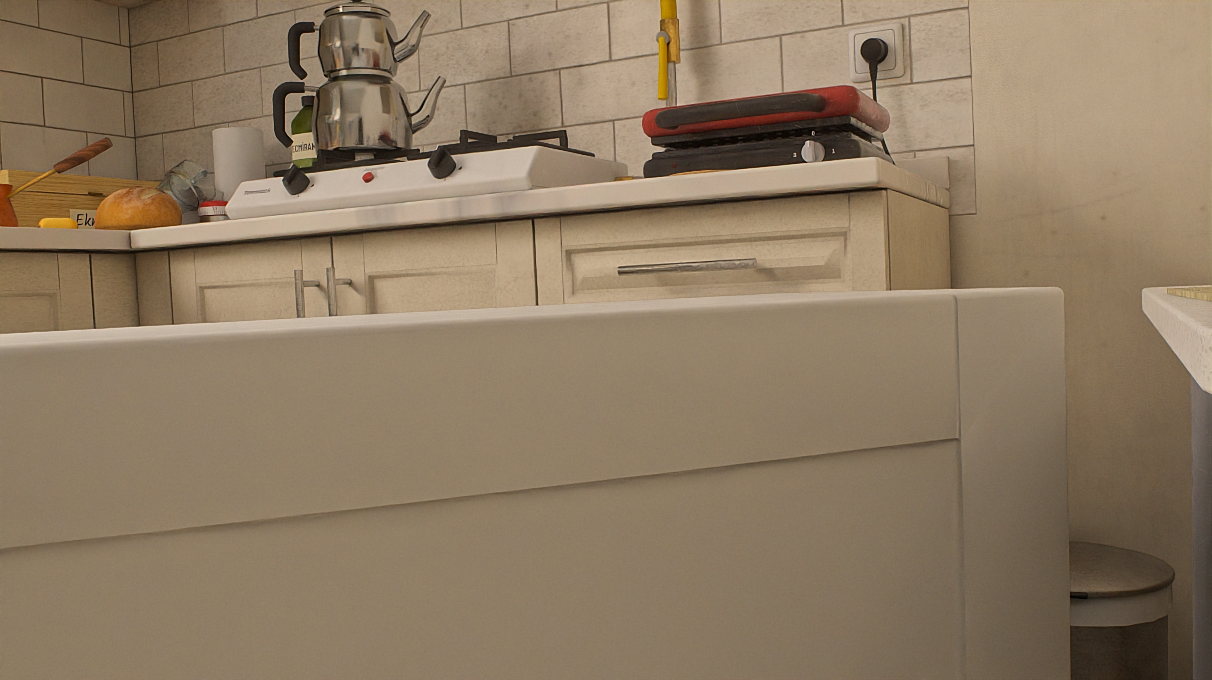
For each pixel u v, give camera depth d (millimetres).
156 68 2296
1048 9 1487
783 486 595
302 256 1491
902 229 1213
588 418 544
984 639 644
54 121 2157
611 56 1803
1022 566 654
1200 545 985
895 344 613
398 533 516
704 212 1215
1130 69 1445
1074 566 1304
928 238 1385
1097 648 1257
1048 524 660
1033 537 656
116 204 1691
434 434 515
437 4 1954
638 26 1775
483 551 532
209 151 2239
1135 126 1447
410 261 1407
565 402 539
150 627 475
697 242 1226
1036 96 1503
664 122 1293
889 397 613
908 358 617
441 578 524
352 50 1655
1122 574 1277
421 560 520
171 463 471
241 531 489
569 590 550
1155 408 1459
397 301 1424
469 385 520
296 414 490
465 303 1373
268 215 1609
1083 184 1482
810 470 602
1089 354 1493
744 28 1692
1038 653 661
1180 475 1450
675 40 1689
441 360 515
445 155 1453
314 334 493
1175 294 746
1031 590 657
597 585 555
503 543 536
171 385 470
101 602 467
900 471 625
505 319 528
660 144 1373
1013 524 650
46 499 452
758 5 1679
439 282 1396
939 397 626
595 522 554
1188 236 1427
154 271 1629
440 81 1734
